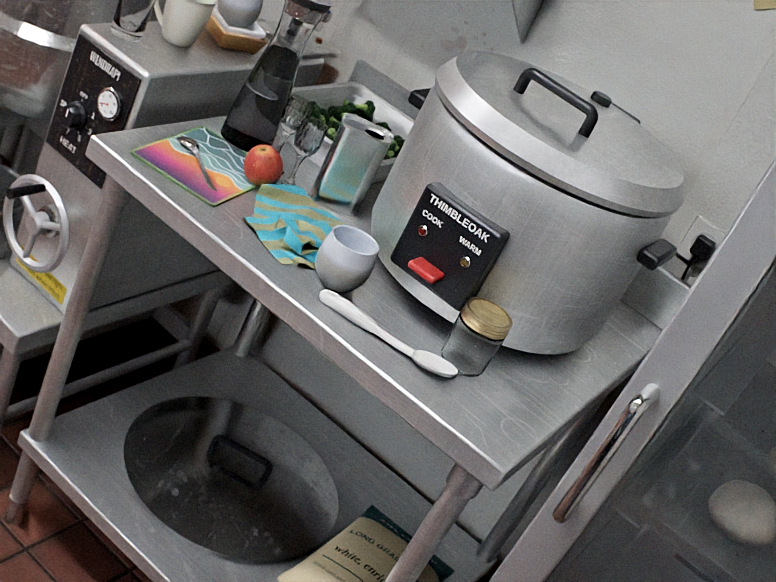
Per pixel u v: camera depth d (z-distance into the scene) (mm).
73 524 2160
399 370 1470
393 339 1508
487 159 1492
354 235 1595
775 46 1778
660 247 1600
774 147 1819
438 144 1553
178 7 1840
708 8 1828
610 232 1508
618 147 1548
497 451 1405
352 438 2467
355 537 2008
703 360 1110
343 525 2140
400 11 2163
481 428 1435
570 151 1469
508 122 1475
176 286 2235
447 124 1542
